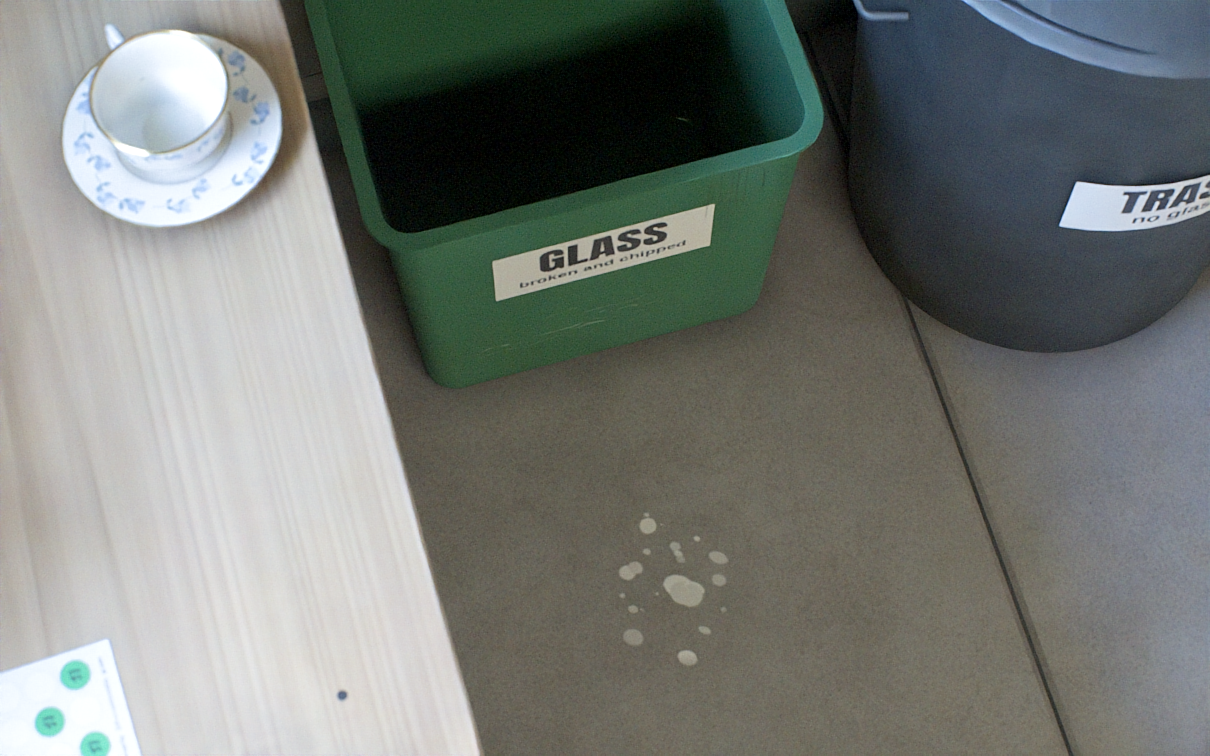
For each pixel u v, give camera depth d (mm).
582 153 2422
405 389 2329
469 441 2307
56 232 1550
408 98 2282
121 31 1609
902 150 2127
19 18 1614
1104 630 2227
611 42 2295
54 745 1415
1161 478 2286
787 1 2417
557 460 2299
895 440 2304
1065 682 2208
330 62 2035
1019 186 2018
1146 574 2248
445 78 2270
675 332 2350
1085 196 1985
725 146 2348
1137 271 2154
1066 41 1755
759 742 2189
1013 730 2191
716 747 2187
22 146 1575
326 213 1553
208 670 1433
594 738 2191
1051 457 2295
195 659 1436
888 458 2297
